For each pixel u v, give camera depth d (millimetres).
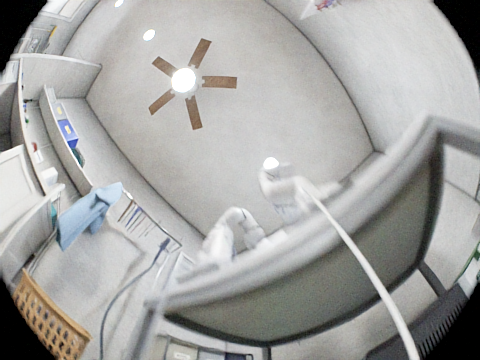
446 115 356
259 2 1161
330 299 369
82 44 1100
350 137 1769
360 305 448
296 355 634
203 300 273
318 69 1490
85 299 485
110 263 904
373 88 1080
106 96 1564
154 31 1279
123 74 1476
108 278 792
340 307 417
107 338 378
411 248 316
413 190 228
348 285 342
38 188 331
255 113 1713
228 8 1209
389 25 363
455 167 407
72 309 325
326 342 605
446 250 314
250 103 1674
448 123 102
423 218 265
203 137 1812
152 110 1454
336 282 326
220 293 266
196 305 287
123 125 1733
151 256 1335
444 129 113
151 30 1264
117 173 1597
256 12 1233
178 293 340
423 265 303
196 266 373
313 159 1888
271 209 2138
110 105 1618
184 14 1217
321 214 261
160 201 2012
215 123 1755
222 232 583
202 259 411
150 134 1789
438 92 340
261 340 559
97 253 850
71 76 947
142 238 1392
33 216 275
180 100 1655
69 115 1140
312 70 1501
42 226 378
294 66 1499
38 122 617
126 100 1615
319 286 326
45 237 408
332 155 1863
